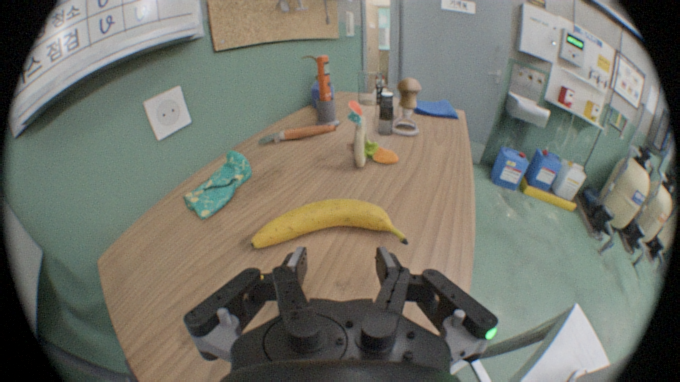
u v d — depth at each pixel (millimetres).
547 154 1259
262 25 381
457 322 65
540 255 968
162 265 201
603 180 988
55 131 83
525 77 1168
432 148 406
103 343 146
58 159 99
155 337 124
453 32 1238
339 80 817
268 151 425
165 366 102
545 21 665
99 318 159
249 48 394
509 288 861
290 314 64
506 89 1359
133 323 126
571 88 890
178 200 309
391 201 287
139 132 242
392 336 55
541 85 1034
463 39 1234
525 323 661
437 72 1549
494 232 1206
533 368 145
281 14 411
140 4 126
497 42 1083
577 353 110
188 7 209
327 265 213
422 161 366
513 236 1148
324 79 436
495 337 667
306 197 302
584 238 930
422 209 270
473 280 962
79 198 148
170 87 269
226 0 267
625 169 528
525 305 744
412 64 1615
